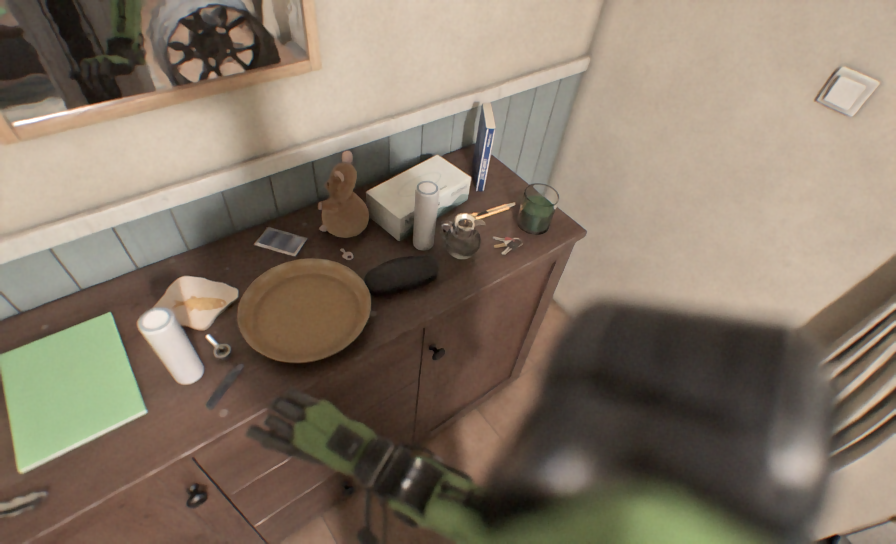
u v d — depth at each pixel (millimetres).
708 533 115
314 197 1122
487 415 1668
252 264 986
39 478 693
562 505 160
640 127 1368
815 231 1115
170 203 899
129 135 796
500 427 1644
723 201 1262
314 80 933
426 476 603
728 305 1378
